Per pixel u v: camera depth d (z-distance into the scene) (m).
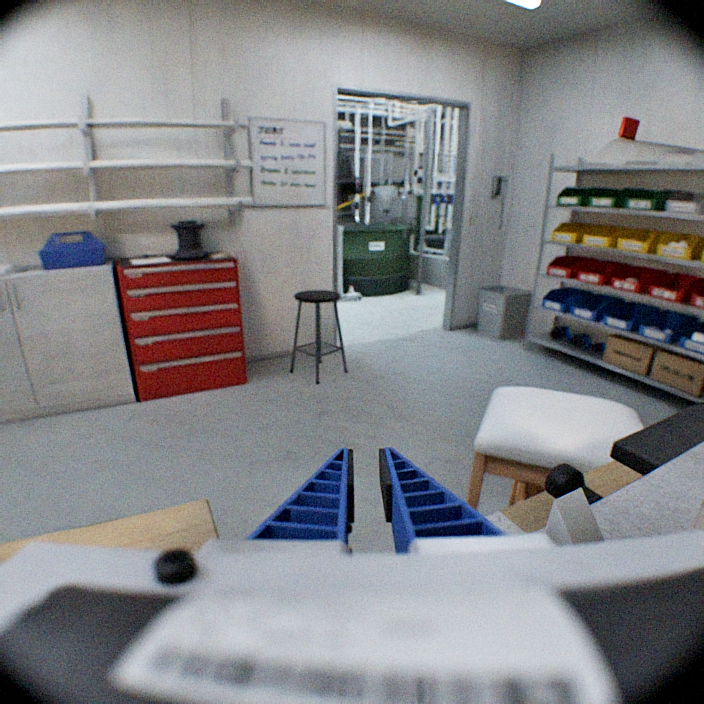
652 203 2.420
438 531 0.093
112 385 2.484
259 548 0.078
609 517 0.275
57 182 2.373
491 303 3.811
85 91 2.268
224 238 2.917
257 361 3.290
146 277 2.376
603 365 2.913
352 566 0.060
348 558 0.062
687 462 0.332
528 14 2.670
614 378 2.979
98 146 2.404
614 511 0.281
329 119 2.943
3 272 2.114
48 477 1.844
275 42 2.614
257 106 2.714
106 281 2.287
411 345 3.672
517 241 3.901
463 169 3.556
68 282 2.203
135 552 0.063
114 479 1.859
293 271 3.212
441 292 5.839
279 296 3.230
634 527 0.264
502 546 0.076
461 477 1.906
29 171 2.060
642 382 2.905
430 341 3.779
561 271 3.123
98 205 2.262
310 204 3.078
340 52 2.808
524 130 3.589
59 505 1.668
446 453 2.092
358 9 2.747
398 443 2.179
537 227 3.670
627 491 0.301
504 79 3.426
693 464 0.328
